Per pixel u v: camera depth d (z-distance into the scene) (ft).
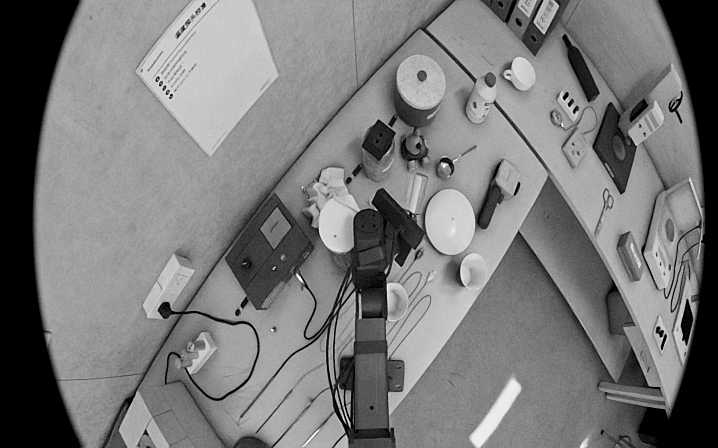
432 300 3.051
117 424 2.561
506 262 5.725
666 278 2.725
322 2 2.074
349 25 2.538
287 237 2.871
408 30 3.474
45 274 0.998
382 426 1.596
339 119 3.395
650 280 3.005
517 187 3.081
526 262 5.718
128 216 1.632
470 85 3.473
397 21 3.133
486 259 3.115
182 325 3.000
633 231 3.140
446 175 3.263
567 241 5.216
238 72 1.846
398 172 3.282
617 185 3.209
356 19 2.556
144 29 1.055
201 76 1.590
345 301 3.044
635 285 3.006
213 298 3.059
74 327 1.434
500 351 5.426
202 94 1.685
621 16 2.616
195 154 1.964
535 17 3.158
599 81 3.556
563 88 3.501
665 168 3.091
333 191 3.216
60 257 1.114
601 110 3.461
